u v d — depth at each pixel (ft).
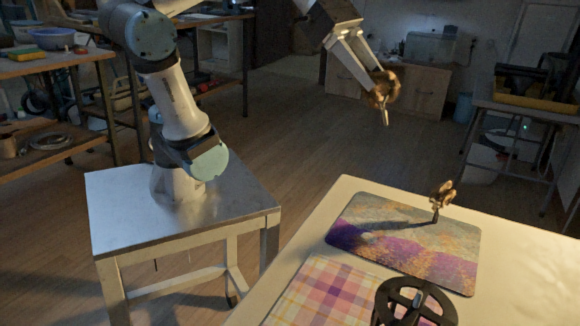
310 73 14.488
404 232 2.700
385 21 11.385
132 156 7.725
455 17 10.513
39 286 4.619
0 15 7.948
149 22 1.782
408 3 10.903
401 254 2.488
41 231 5.515
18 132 6.216
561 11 8.540
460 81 11.118
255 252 5.394
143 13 1.801
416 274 2.331
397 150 8.744
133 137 8.528
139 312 4.367
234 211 2.711
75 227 5.639
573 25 8.553
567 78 5.734
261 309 2.039
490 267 2.441
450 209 3.018
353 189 3.204
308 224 2.735
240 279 4.020
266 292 2.146
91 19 6.134
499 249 2.608
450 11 10.509
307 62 16.098
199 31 13.682
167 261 5.127
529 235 2.772
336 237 2.606
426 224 2.802
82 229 5.608
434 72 10.054
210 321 4.317
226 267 4.169
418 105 10.597
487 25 10.249
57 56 5.291
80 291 4.586
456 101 11.393
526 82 5.985
